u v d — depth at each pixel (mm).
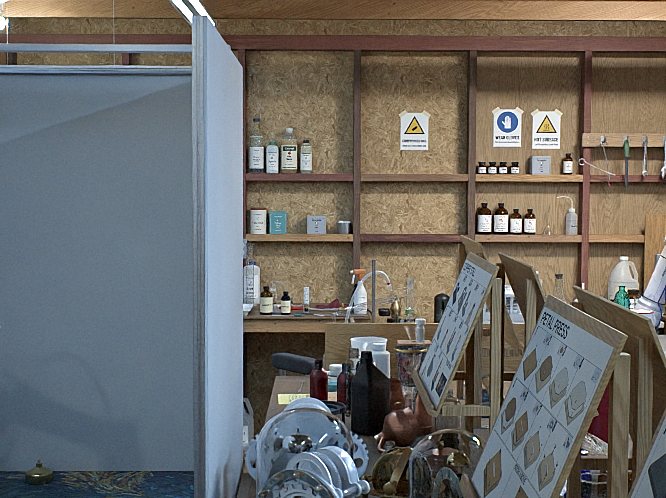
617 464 1351
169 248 2872
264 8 5344
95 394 2893
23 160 2851
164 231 2869
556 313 1675
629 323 1586
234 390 2589
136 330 2884
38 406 2892
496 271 2298
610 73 6096
